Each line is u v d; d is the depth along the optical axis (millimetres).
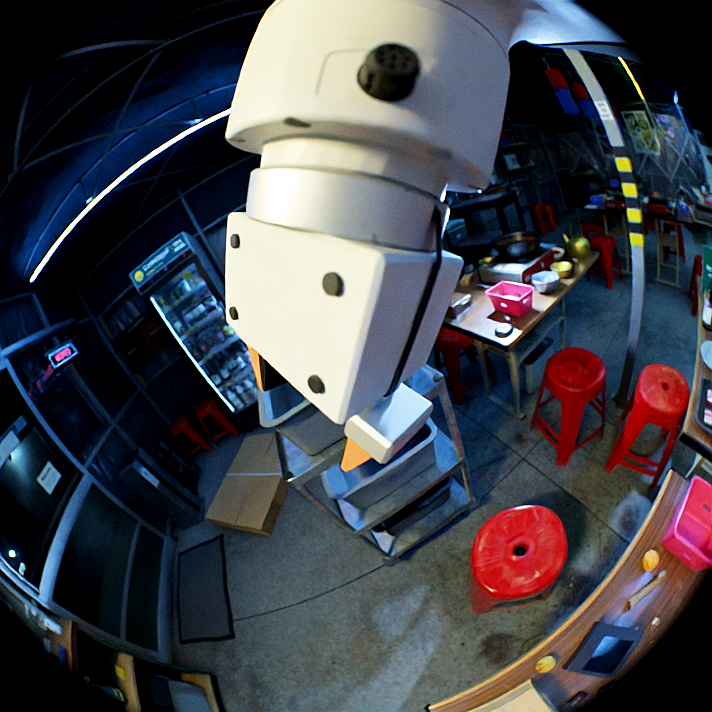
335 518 631
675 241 836
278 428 531
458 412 1575
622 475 652
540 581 365
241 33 530
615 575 147
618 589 121
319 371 73
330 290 58
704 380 182
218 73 862
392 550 861
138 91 565
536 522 510
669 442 395
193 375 2708
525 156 3094
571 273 894
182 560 1350
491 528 577
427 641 575
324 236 58
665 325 913
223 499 1683
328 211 54
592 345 1321
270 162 56
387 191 51
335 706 354
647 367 569
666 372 481
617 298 1443
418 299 71
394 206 54
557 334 1608
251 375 2540
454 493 955
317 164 50
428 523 897
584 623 118
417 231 61
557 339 1571
